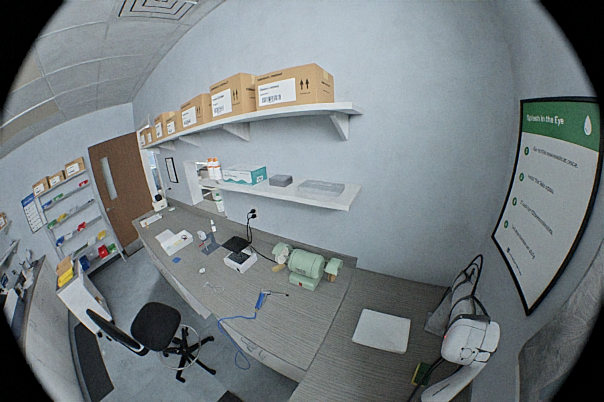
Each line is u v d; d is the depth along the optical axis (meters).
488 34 0.185
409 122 0.575
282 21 0.571
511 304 0.242
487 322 0.149
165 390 0.672
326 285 0.900
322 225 0.997
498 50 0.199
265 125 0.896
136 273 1.931
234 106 0.678
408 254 0.806
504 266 0.351
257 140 0.963
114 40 0.383
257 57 0.726
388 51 0.474
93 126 1.351
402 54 0.454
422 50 0.404
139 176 2.328
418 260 0.789
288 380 0.995
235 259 1.021
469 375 0.118
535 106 0.149
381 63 0.514
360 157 0.741
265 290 0.861
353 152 0.746
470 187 0.533
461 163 0.523
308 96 0.522
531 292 0.165
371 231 0.863
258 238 1.309
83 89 0.605
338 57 0.577
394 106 0.576
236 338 0.933
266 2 0.527
